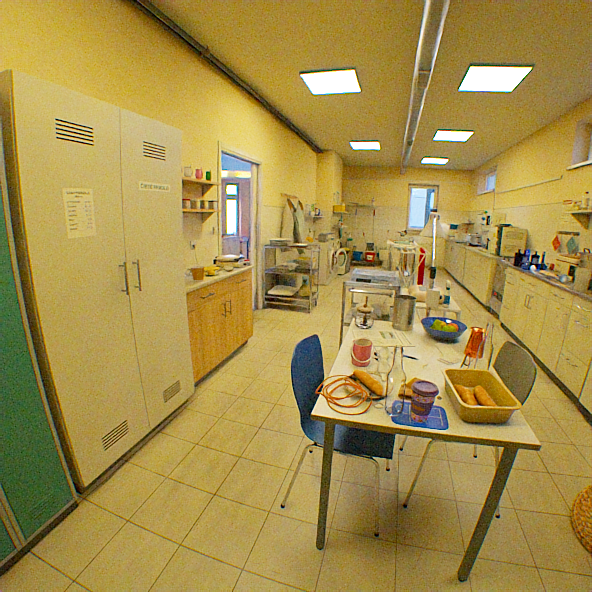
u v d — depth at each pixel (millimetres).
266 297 4778
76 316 1234
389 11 1886
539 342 2761
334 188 7154
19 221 983
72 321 1215
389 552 1140
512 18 1784
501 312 3899
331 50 2487
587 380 1928
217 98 2889
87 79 1555
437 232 1977
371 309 1697
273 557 1124
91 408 1328
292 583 1022
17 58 1186
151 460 1620
